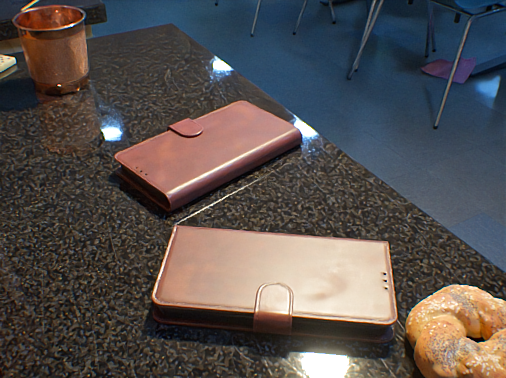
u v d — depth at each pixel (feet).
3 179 1.838
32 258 1.551
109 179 1.843
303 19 11.426
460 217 6.519
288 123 2.014
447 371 1.194
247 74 9.419
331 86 9.099
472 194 6.866
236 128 1.981
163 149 1.871
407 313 1.408
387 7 12.018
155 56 2.603
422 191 6.906
